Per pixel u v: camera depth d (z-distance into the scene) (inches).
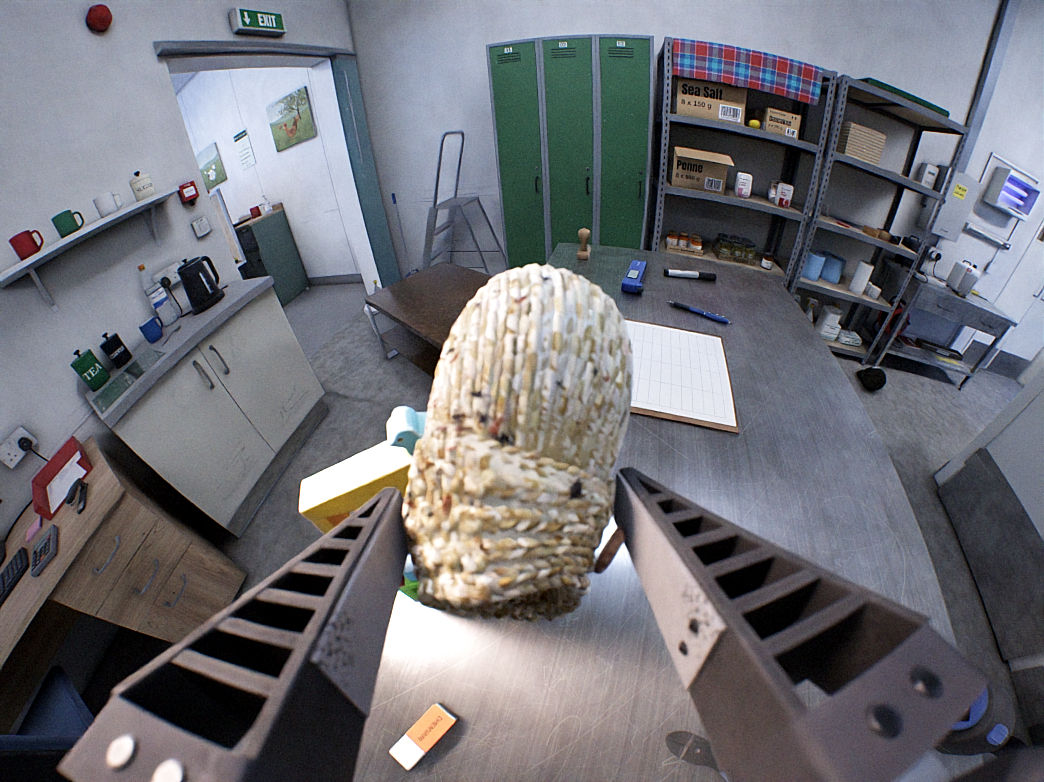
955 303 44.19
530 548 2.62
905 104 26.44
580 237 30.37
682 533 2.54
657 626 9.09
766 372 17.99
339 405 70.29
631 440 15.18
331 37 50.83
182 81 59.92
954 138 29.39
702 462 13.86
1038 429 16.57
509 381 2.77
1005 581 16.72
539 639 9.22
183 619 26.03
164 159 30.24
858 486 11.31
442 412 3.05
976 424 45.82
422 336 57.67
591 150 60.04
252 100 71.16
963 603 21.34
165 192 29.28
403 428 5.07
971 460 29.56
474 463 2.67
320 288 126.66
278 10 34.40
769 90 38.45
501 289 3.09
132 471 34.78
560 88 51.61
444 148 80.70
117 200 25.05
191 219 39.96
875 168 38.28
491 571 2.53
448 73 64.01
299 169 91.36
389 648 8.90
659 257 31.85
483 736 6.79
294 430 59.49
